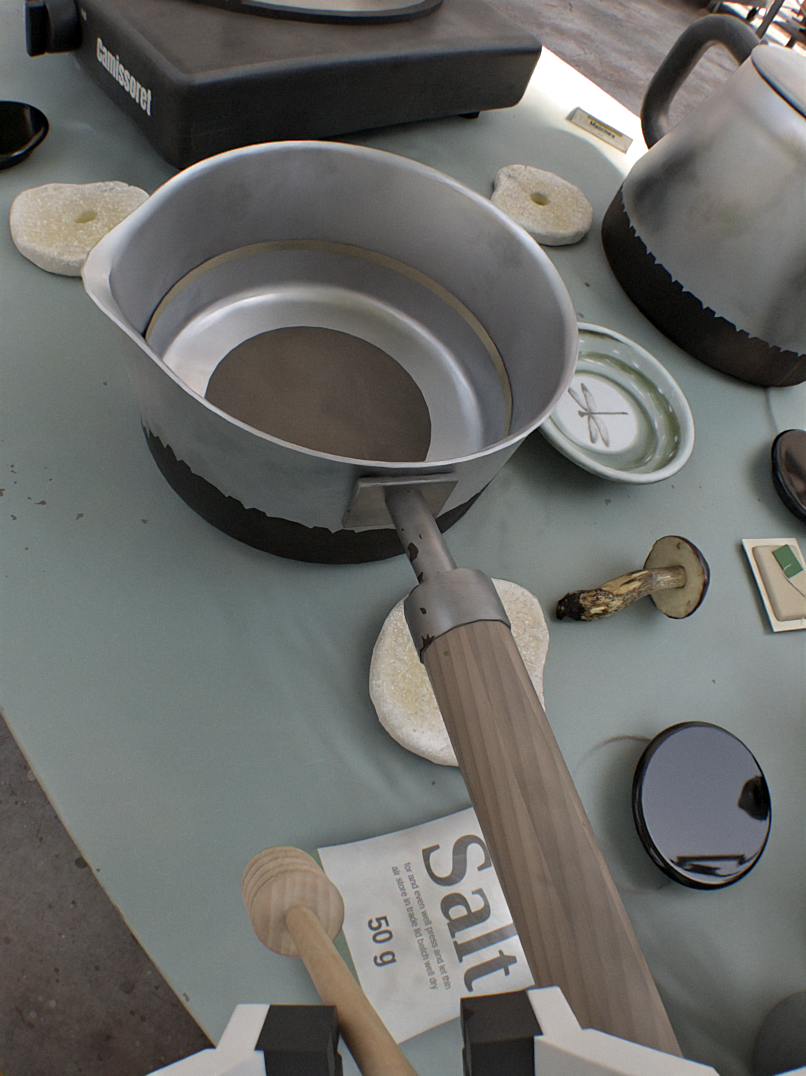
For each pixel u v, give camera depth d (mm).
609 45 2674
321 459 209
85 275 217
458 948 208
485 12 444
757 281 357
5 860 793
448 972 204
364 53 368
